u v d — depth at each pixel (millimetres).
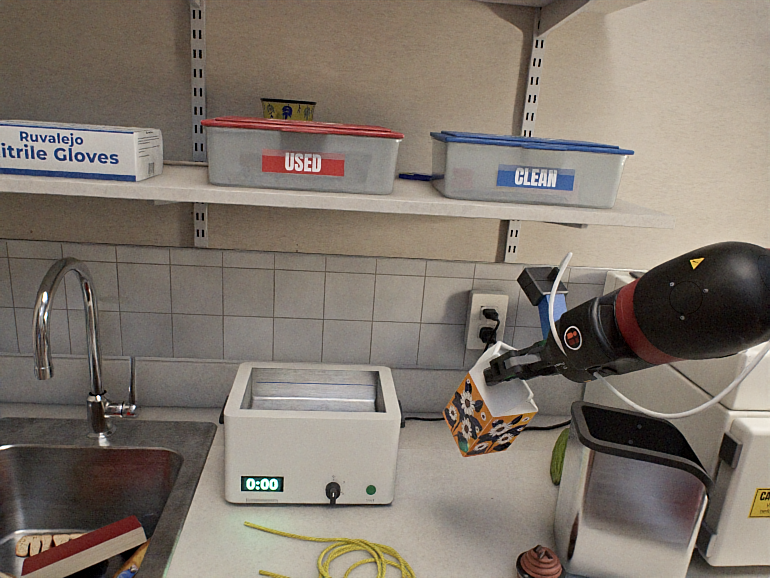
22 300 1150
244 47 1059
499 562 865
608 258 1237
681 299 492
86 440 1086
